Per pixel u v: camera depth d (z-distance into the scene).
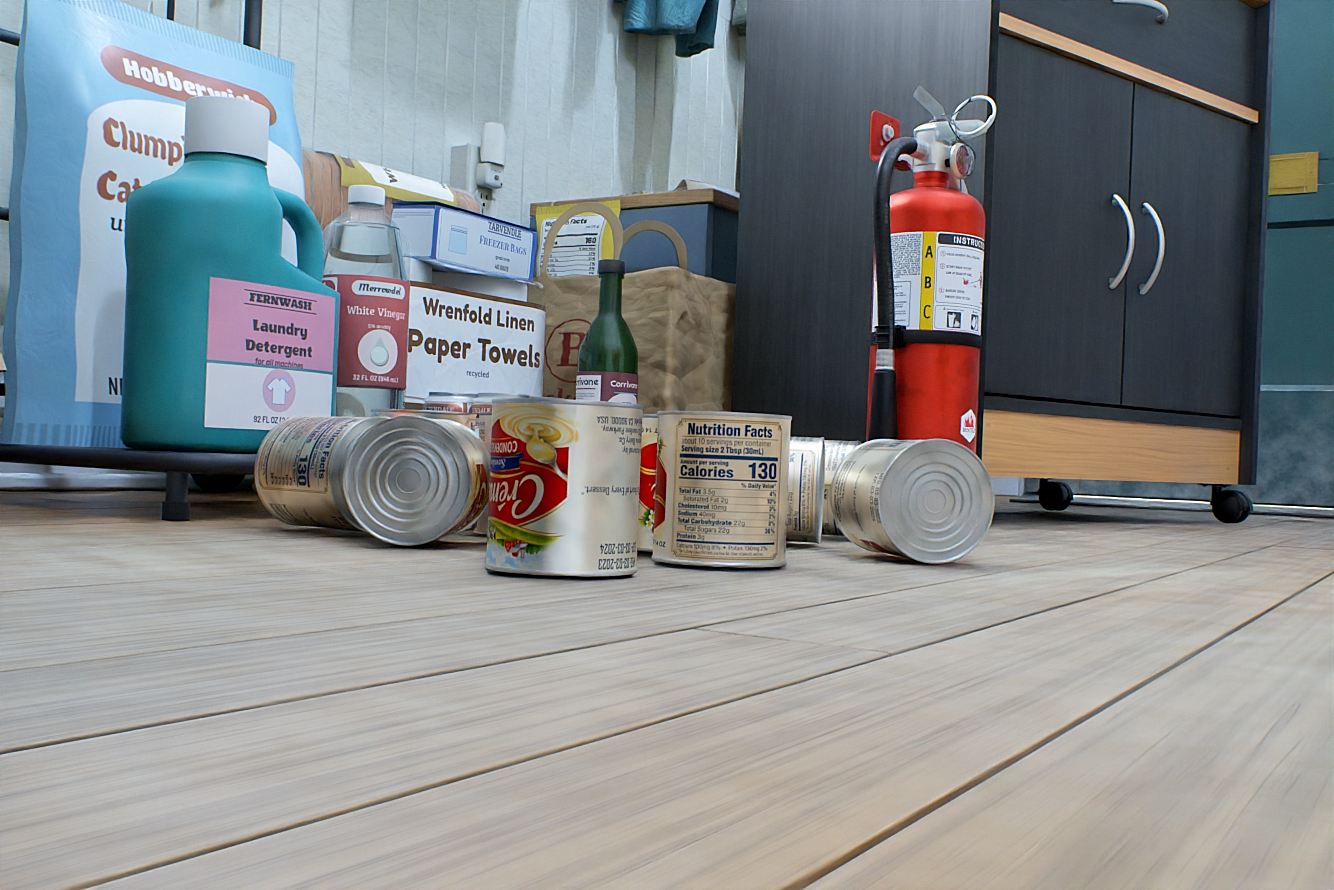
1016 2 1.468
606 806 0.244
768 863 0.214
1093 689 0.397
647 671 0.397
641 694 0.359
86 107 1.100
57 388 1.098
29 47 1.101
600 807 0.244
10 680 0.340
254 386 1.049
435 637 0.446
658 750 0.292
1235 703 0.381
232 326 1.031
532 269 1.674
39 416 1.099
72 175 1.096
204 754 0.272
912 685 0.391
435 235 1.508
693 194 1.890
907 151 1.196
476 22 1.960
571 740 0.299
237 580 0.603
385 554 0.772
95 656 0.381
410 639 0.439
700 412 0.752
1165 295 1.672
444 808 0.239
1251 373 1.786
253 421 1.049
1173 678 0.423
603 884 0.200
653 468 0.842
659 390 1.644
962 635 0.519
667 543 0.765
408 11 1.836
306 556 0.738
